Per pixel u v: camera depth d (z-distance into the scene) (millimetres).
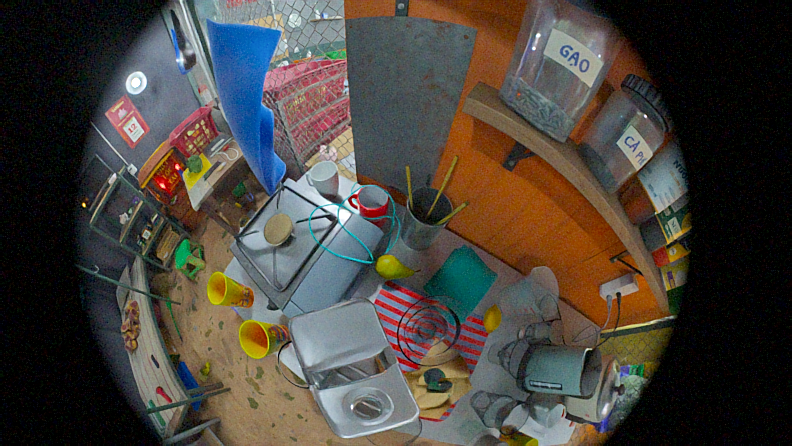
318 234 389
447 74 213
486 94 150
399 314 387
